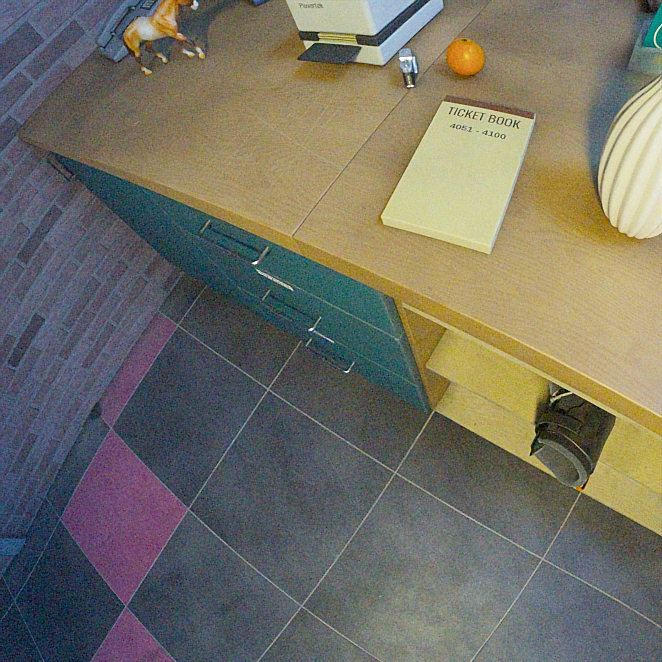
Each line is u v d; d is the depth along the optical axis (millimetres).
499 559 1039
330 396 1371
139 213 1052
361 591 1109
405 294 391
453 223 371
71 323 1399
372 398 1330
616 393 290
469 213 371
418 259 383
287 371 1448
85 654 1225
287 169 477
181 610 1214
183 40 633
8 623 1363
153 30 610
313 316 900
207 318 1633
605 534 969
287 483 1299
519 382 763
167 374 1589
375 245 402
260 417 1412
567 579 955
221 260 953
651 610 853
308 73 551
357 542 1171
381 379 1098
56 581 1378
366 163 446
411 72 456
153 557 1316
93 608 1291
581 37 448
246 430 1408
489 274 358
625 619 863
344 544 1179
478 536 1083
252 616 1154
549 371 340
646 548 914
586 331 314
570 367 309
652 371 285
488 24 504
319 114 503
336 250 412
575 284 332
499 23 499
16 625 1349
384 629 1044
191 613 1202
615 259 328
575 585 941
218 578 1232
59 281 1288
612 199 295
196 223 774
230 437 1414
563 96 413
